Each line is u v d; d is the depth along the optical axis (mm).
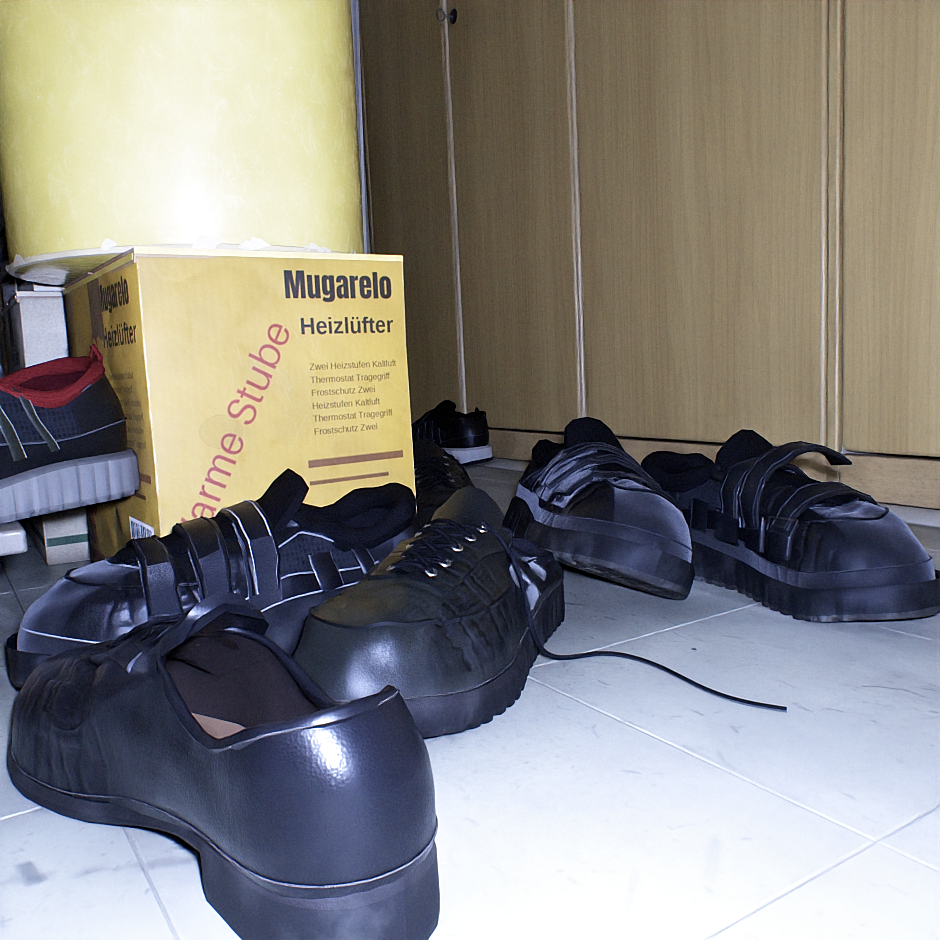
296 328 710
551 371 1593
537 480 803
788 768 414
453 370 1884
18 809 410
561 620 655
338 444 740
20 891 344
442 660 459
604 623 653
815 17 1071
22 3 665
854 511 642
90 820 390
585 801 392
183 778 324
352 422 746
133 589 545
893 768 409
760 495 663
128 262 650
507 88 1613
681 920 307
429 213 1897
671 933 300
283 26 700
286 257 700
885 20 997
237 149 682
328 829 277
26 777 418
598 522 656
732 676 534
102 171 663
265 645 380
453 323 1863
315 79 730
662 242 1326
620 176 1387
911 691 498
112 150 661
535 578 595
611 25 1368
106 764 382
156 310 647
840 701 489
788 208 1133
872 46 1014
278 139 702
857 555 604
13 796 424
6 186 715
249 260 683
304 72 719
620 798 393
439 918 314
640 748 443
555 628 634
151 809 357
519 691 511
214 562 560
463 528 544
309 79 724
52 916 327
